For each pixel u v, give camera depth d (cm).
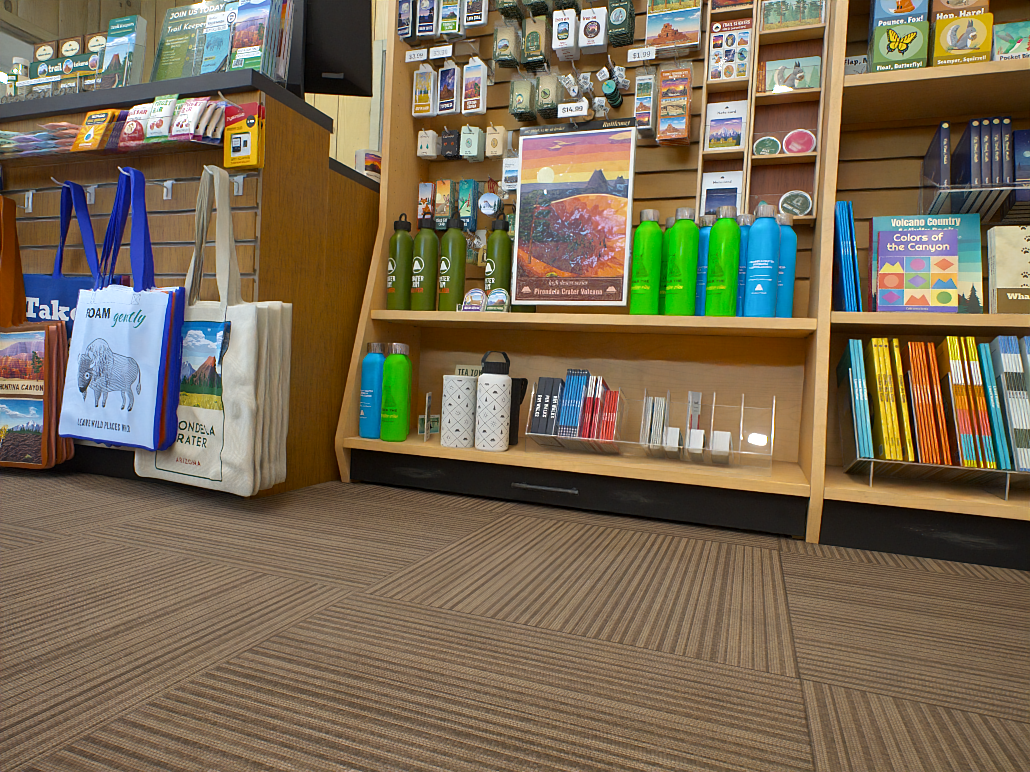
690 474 143.0
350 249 182.0
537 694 67.5
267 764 53.6
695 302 156.8
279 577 99.2
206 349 141.0
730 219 152.1
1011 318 130.9
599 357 191.2
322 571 103.1
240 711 61.4
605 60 189.0
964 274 142.7
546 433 164.5
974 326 134.5
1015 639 89.5
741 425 147.6
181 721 59.2
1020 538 124.9
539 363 197.7
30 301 166.7
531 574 107.0
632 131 159.5
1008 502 126.0
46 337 160.2
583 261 164.2
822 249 145.8
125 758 53.4
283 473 141.9
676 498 147.5
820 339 141.1
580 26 182.0
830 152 147.3
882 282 141.6
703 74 179.5
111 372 143.1
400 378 171.1
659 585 104.8
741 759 57.8
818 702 68.9
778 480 139.0
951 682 75.3
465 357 206.3
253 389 131.9
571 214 165.1
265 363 134.2
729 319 149.8
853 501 131.9
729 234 150.7
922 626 92.6
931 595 106.8
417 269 181.6
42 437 160.1
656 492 149.0
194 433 140.0
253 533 123.1
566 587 101.5
